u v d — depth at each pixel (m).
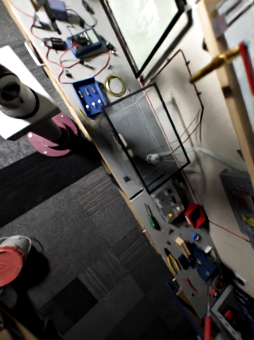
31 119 0.591
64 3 0.595
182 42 0.477
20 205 1.310
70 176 1.465
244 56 0.213
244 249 0.811
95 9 0.691
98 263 1.622
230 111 0.301
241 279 1.021
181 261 0.964
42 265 1.402
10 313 1.132
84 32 0.644
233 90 0.282
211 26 0.251
